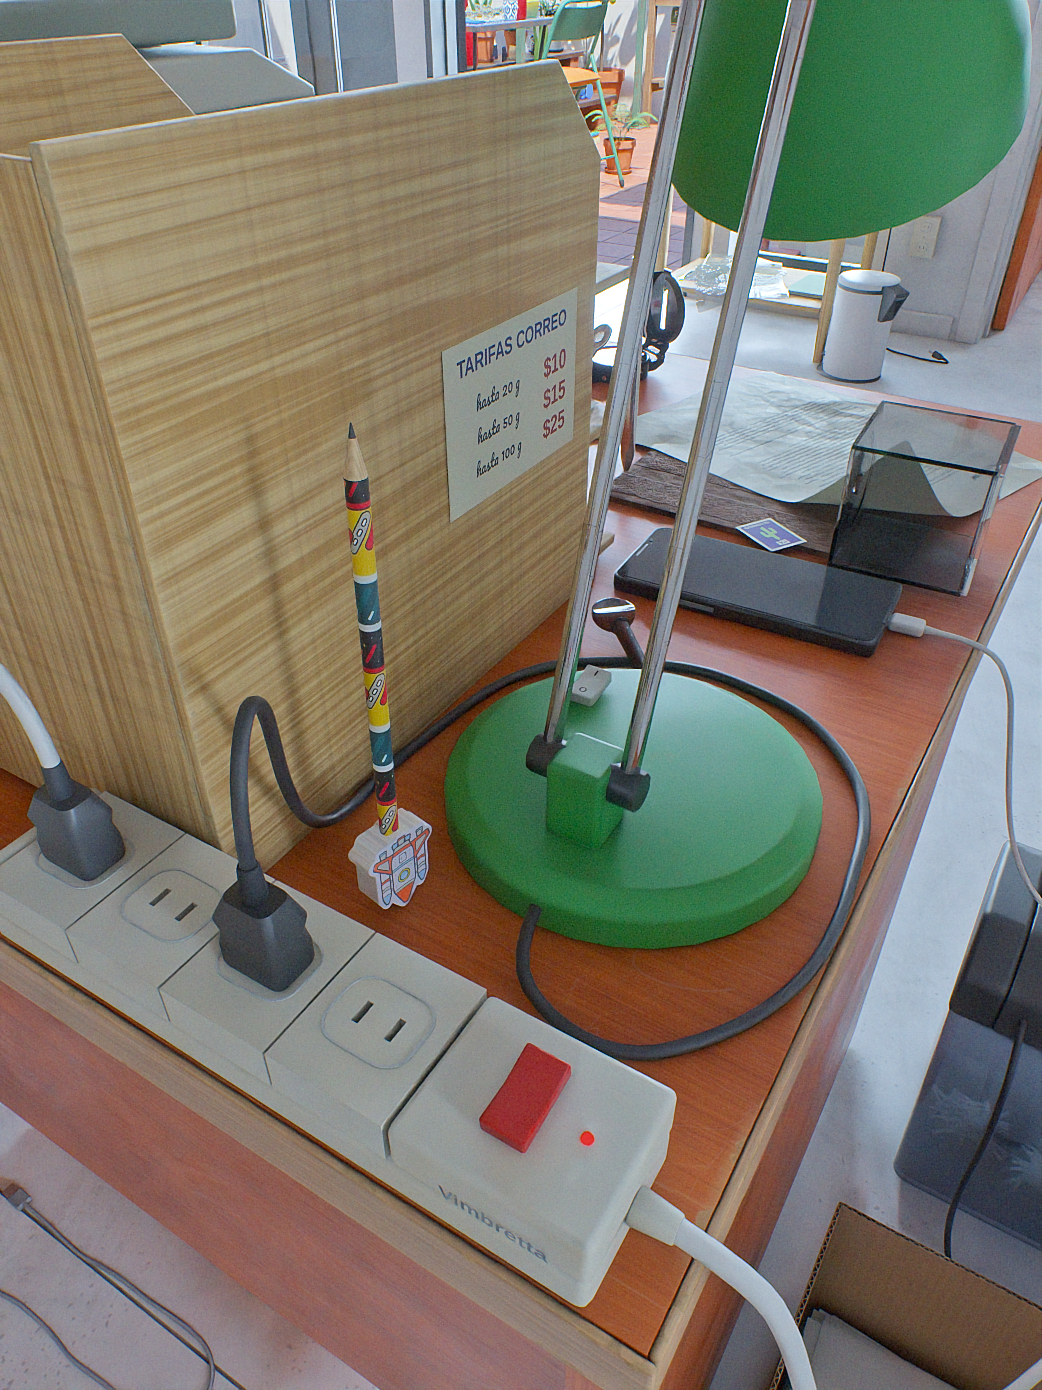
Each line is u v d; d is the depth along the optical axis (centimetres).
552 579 55.1
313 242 32.2
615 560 61.5
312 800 42.1
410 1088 29.3
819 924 38.8
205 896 35.2
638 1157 27.7
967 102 33.0
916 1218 102.9
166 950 33.3
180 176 27.2
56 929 34.4
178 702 34.0
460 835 40.2
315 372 34.1
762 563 59.3
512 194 40.6
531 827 39.5
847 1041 109.8
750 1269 27.6
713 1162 31.3
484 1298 30.0
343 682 41.3
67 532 32.1
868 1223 81.3
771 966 37.2
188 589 32.3
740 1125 32.2
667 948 37.9
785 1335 28.1
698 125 35.8
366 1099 29.0
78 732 39.3
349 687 41.8
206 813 37.1
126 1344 93.6
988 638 57.3
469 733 44.7
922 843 145.6
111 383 27.5
